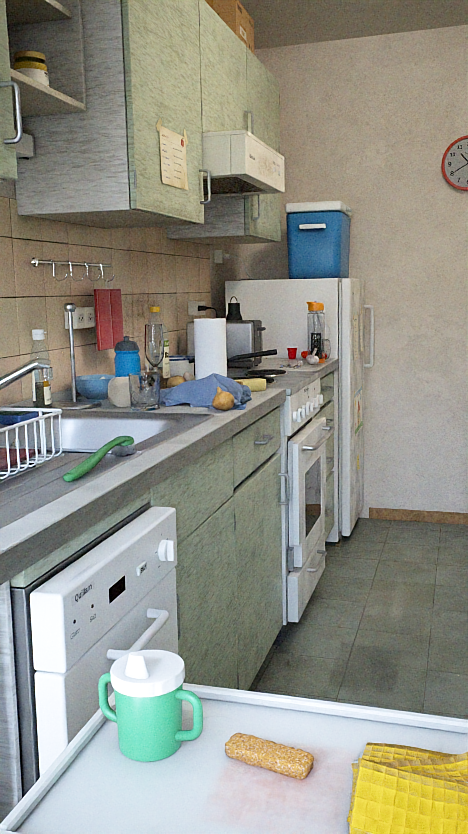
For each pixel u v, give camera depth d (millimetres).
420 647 2692
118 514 1353
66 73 1972
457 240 3865
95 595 1157
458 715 2268
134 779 762
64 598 1066
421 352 3994
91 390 2303
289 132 4010
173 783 755
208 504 1832
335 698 2371
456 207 3844
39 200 2065
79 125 2002
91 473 1404
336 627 2861
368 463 4157
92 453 1578
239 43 2844
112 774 771
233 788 745
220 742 820
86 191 2024
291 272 3678
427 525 4052
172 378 2458
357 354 3762
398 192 3907
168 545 1399
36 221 2179
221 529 1937
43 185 2055
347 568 3456
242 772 769
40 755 1106
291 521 2635
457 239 3864
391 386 4062
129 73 1948
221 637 1959
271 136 3336
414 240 3921
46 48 1977
